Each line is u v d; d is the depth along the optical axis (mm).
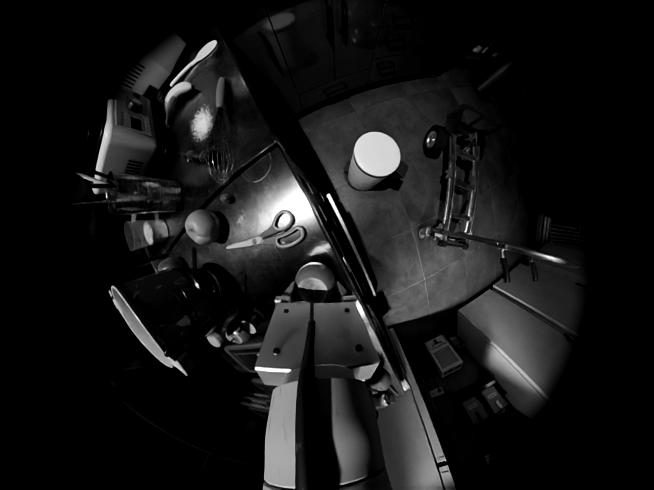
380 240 1116
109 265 137
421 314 1312
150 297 111
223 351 357
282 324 121
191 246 287
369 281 523
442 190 948
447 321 1336
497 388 544
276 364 80
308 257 271
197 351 286
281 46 269
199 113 185
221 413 222
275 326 117
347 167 918
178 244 290
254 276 293
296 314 138
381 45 340
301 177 326
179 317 141
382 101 775
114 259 153
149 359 154
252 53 253
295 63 380
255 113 192
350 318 137
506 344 570
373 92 752
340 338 110
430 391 967
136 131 110
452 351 1089
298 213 248
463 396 713
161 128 177
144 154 155
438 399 843
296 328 118
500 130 649
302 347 98
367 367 86
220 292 273
